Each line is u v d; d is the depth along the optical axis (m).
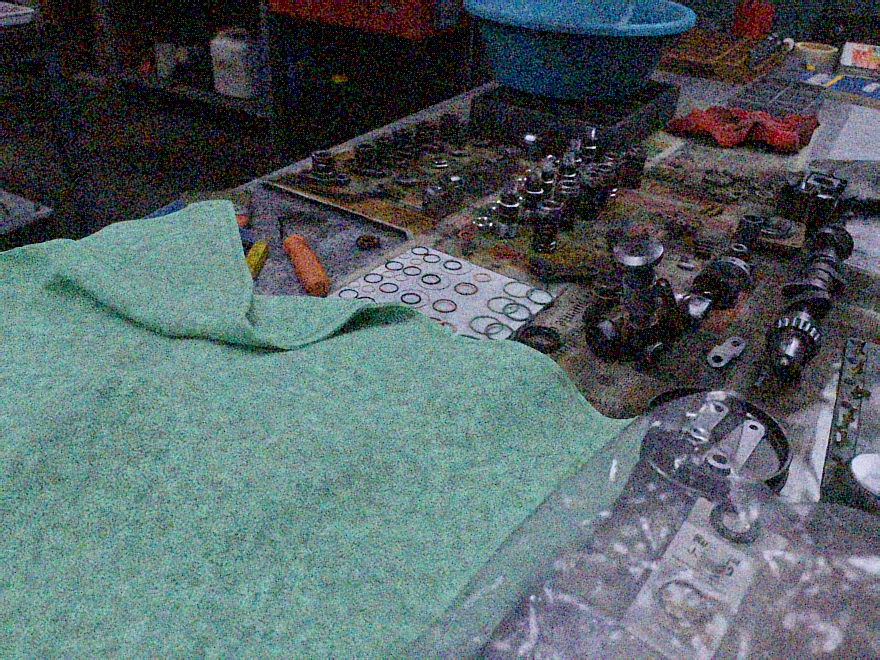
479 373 0.567
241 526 0.438
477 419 0.541
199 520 0.439
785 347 0.620
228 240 0.755
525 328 0.673
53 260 0.679
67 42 4.348
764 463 0.529
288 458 0.479
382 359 0.616
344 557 0.450
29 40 1.754
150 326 0.639
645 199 0.966
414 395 0.570
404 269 0.762
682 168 1.073
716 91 1.465
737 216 0.886
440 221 0.880
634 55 1.086
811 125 1.138
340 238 0.831
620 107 1.172
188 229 0.790
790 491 0.520
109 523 0.452
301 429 0.504
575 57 1.075
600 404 0.594
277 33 3.225
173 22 4.365
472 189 0.954
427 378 0.583
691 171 1.064
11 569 0.430
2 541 0.442
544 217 0.793
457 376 0.570
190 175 3.287
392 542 0.462
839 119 1.335
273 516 0.448
